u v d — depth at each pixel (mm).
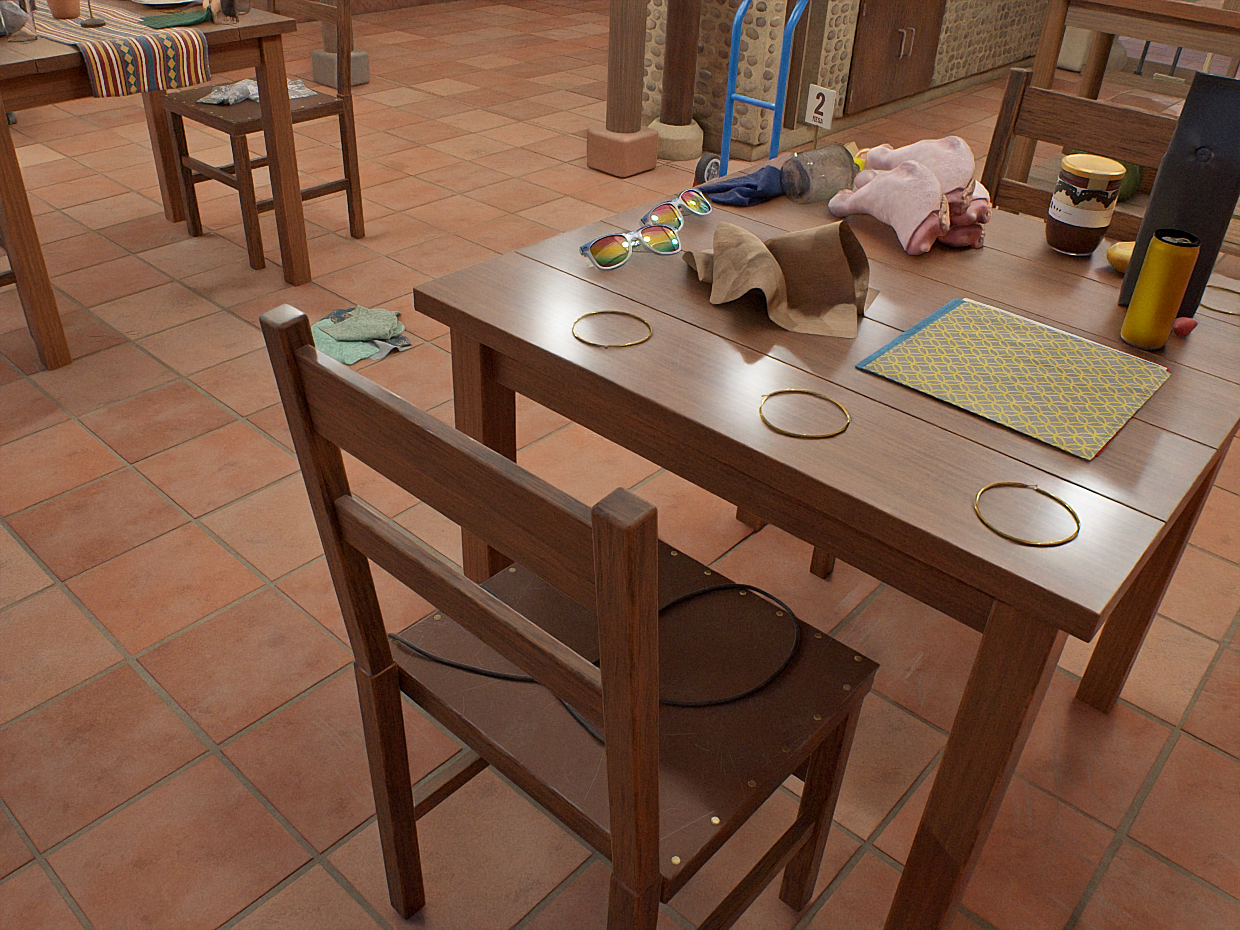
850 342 1168
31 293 2424
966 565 858
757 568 1998
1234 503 2248
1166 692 1752
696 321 1198
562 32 6265
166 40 2383
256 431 2345
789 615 1214
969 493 923
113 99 4679
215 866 1403
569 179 3909
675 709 1083
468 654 1139
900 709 1705
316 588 1898
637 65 3773
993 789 973
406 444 783
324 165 3951
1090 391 1085
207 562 1947
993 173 1840
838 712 1106
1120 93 5583
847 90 4754
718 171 3369
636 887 883
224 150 4074
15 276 2564
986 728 950
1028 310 1264
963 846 1030
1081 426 1022
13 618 1794
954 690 1742
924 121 4852
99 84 2301
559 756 1024
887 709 1700
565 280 1281
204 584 1895
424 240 3340
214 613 1834
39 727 1591
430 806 1293
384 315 2781
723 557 2027
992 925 1375
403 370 2606
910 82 4861
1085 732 1671
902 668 1782
